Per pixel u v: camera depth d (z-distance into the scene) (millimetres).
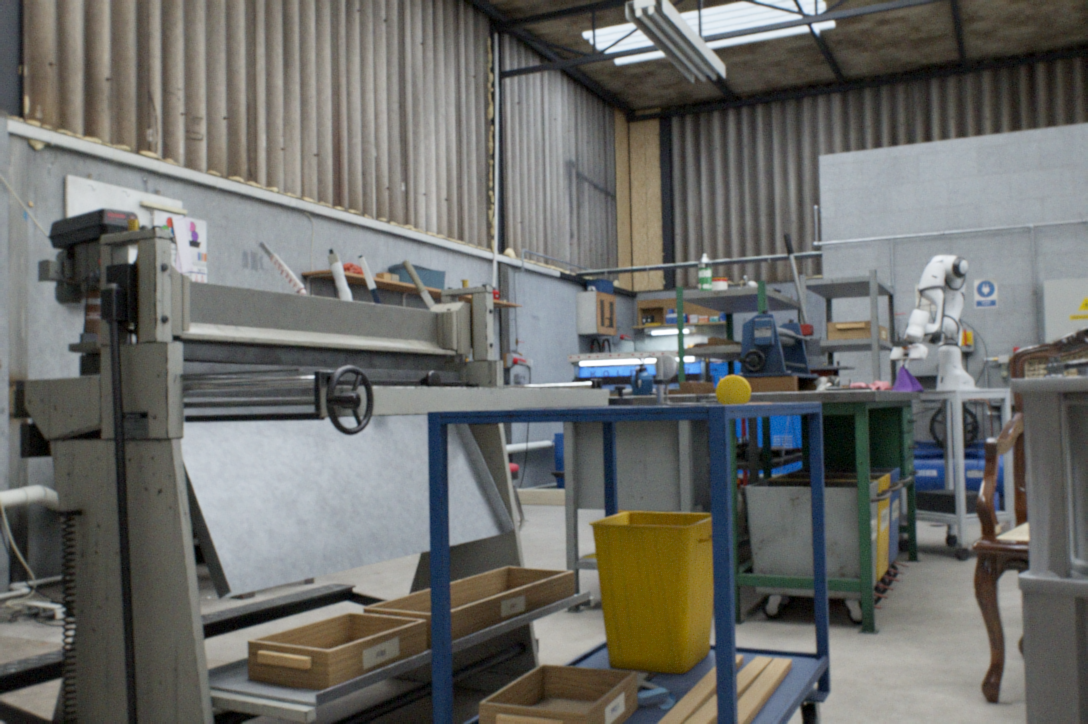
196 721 1867
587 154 11669
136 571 1955
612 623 2371
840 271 7642
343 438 2509
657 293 12556
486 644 2955
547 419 1773
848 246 7622
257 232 6395
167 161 5788
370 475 2520
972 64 11154
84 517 2032
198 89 6037
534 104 10399
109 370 1994
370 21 7695
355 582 4847
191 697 1875
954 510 5210
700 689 2118
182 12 5932
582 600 2719
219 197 6098
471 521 2774
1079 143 6988
